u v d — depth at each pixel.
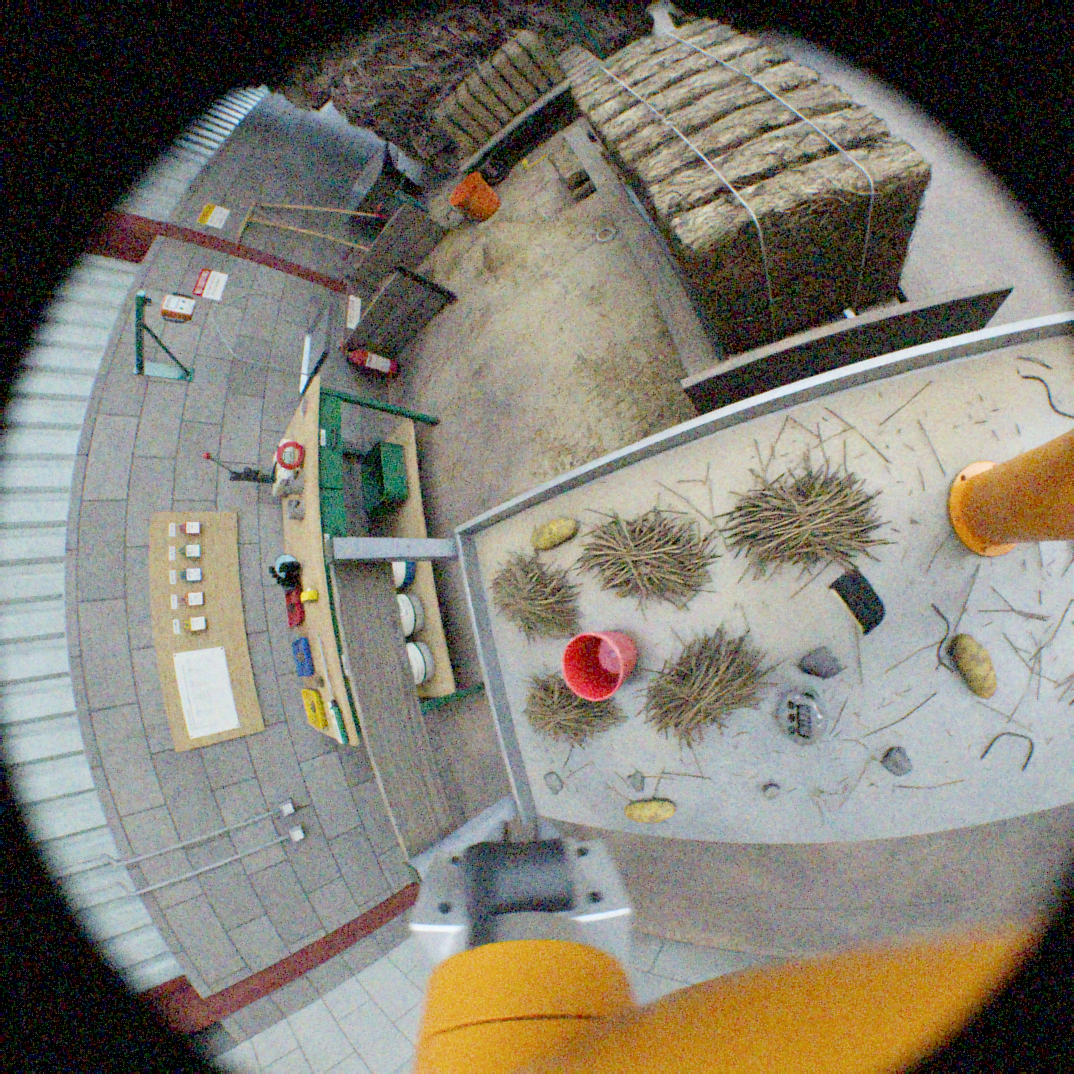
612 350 1.383
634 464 0.560
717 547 0.497
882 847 0.863
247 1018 0.649
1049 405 0.185
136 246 0.785
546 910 0.104
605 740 0.630
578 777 0.672
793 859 1.070
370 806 1.754
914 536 0.336
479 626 0.745
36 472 0.608
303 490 1.418
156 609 1.047
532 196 1.539
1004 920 0.461
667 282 0.734
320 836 1.451
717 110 0.291
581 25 0.587
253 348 1.539
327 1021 0.853
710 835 0.518
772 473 0.438
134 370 0.917
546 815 0.733
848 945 0.871
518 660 0.736
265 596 1.558
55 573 0.721
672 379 1.254
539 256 1.552
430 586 1.907
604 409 1.436
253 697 1.383
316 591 1.324
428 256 2.167
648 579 0.523
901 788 0.342
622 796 0.612
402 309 1.930
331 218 1.980
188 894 0.781
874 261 0.363
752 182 0.322
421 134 1.468
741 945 1.168
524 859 0.118
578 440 1.518
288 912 1.129
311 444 1.346
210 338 1.285
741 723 0.489
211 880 0.902
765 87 0.222
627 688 0.597
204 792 1.047
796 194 0.280
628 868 1.528
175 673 1.077
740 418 0.442
